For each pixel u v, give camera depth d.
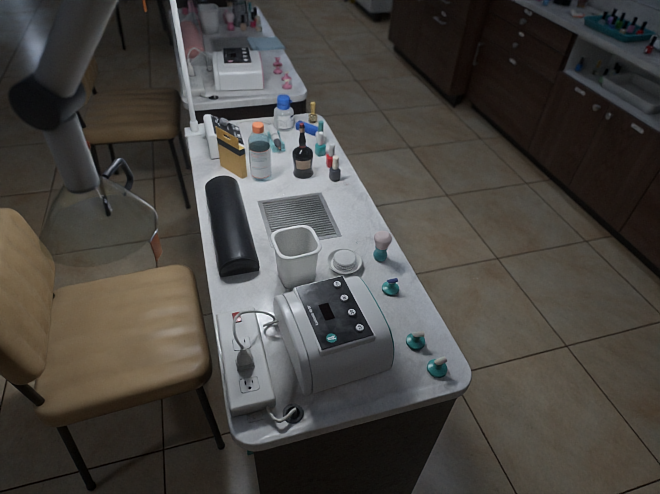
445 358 0.882
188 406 1.622
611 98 2.242
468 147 3.029
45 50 0.498
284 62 1.992
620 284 2.167
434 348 0.938
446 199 2.595
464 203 2.576
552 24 2.491
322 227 1.199
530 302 2.057
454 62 3.217
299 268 0.991
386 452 1.006
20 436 1.517
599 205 2.389
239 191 1.245
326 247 1.144
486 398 1.699
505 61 2.904
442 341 0.952
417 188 2.660
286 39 4.338
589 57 2.484
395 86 3.679
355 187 1.337
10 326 0.945
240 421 0.806
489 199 2.615
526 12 2.661
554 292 2.108
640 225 2.179
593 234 2.429
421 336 0.922
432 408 0.913
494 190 2.682
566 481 1.495
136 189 2.527
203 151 1.440
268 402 0.808
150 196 2.488
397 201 2.560
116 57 3.838
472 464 1.520
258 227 1.187
